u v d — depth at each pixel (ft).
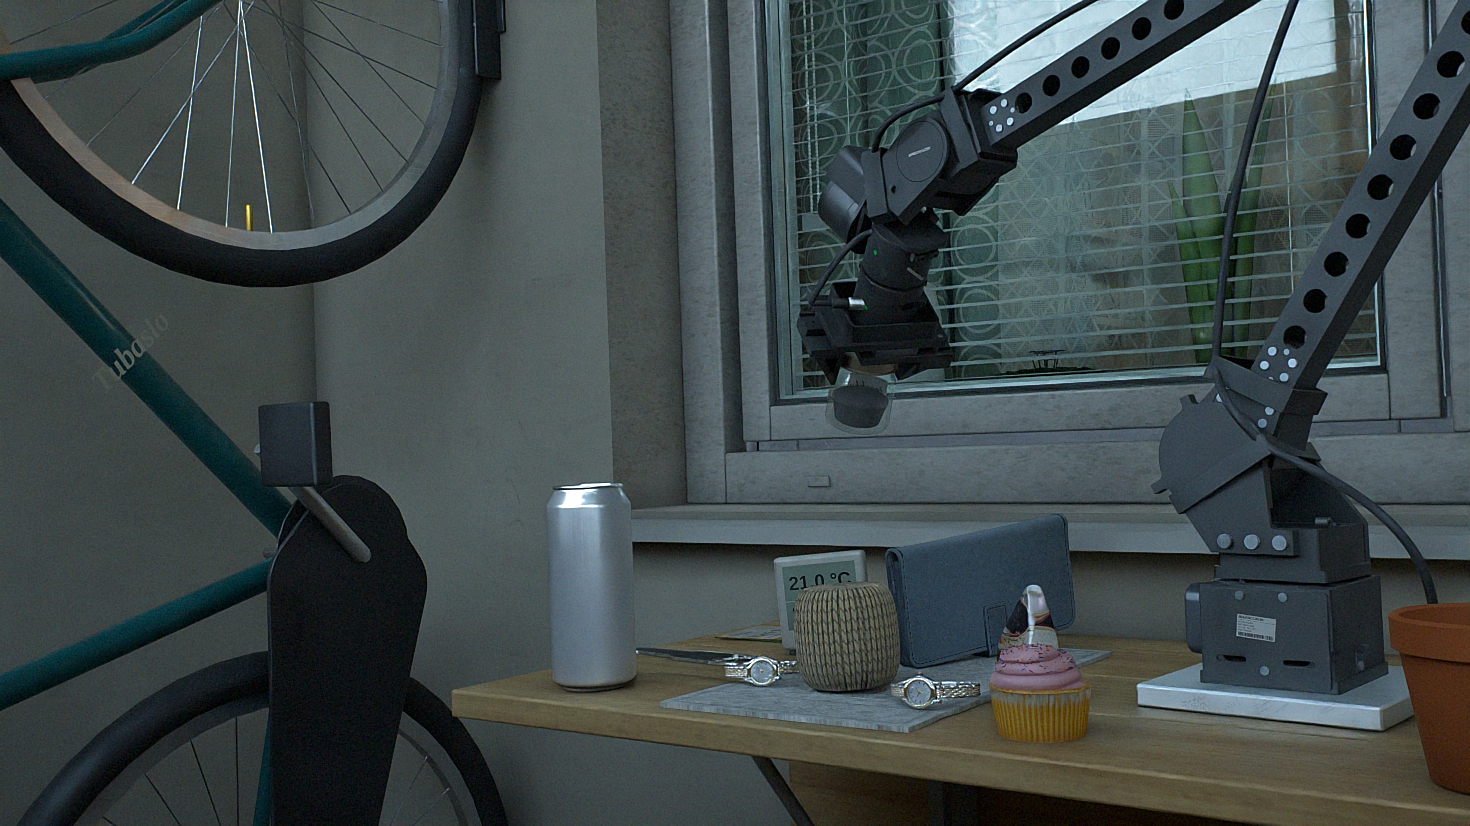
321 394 6.570
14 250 4.320
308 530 4.865
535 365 5.734
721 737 3.205
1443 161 3.014
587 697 3.557
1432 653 2.368
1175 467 3.271
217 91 6.258
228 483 4.878
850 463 5.336
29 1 5.637
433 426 6.107
